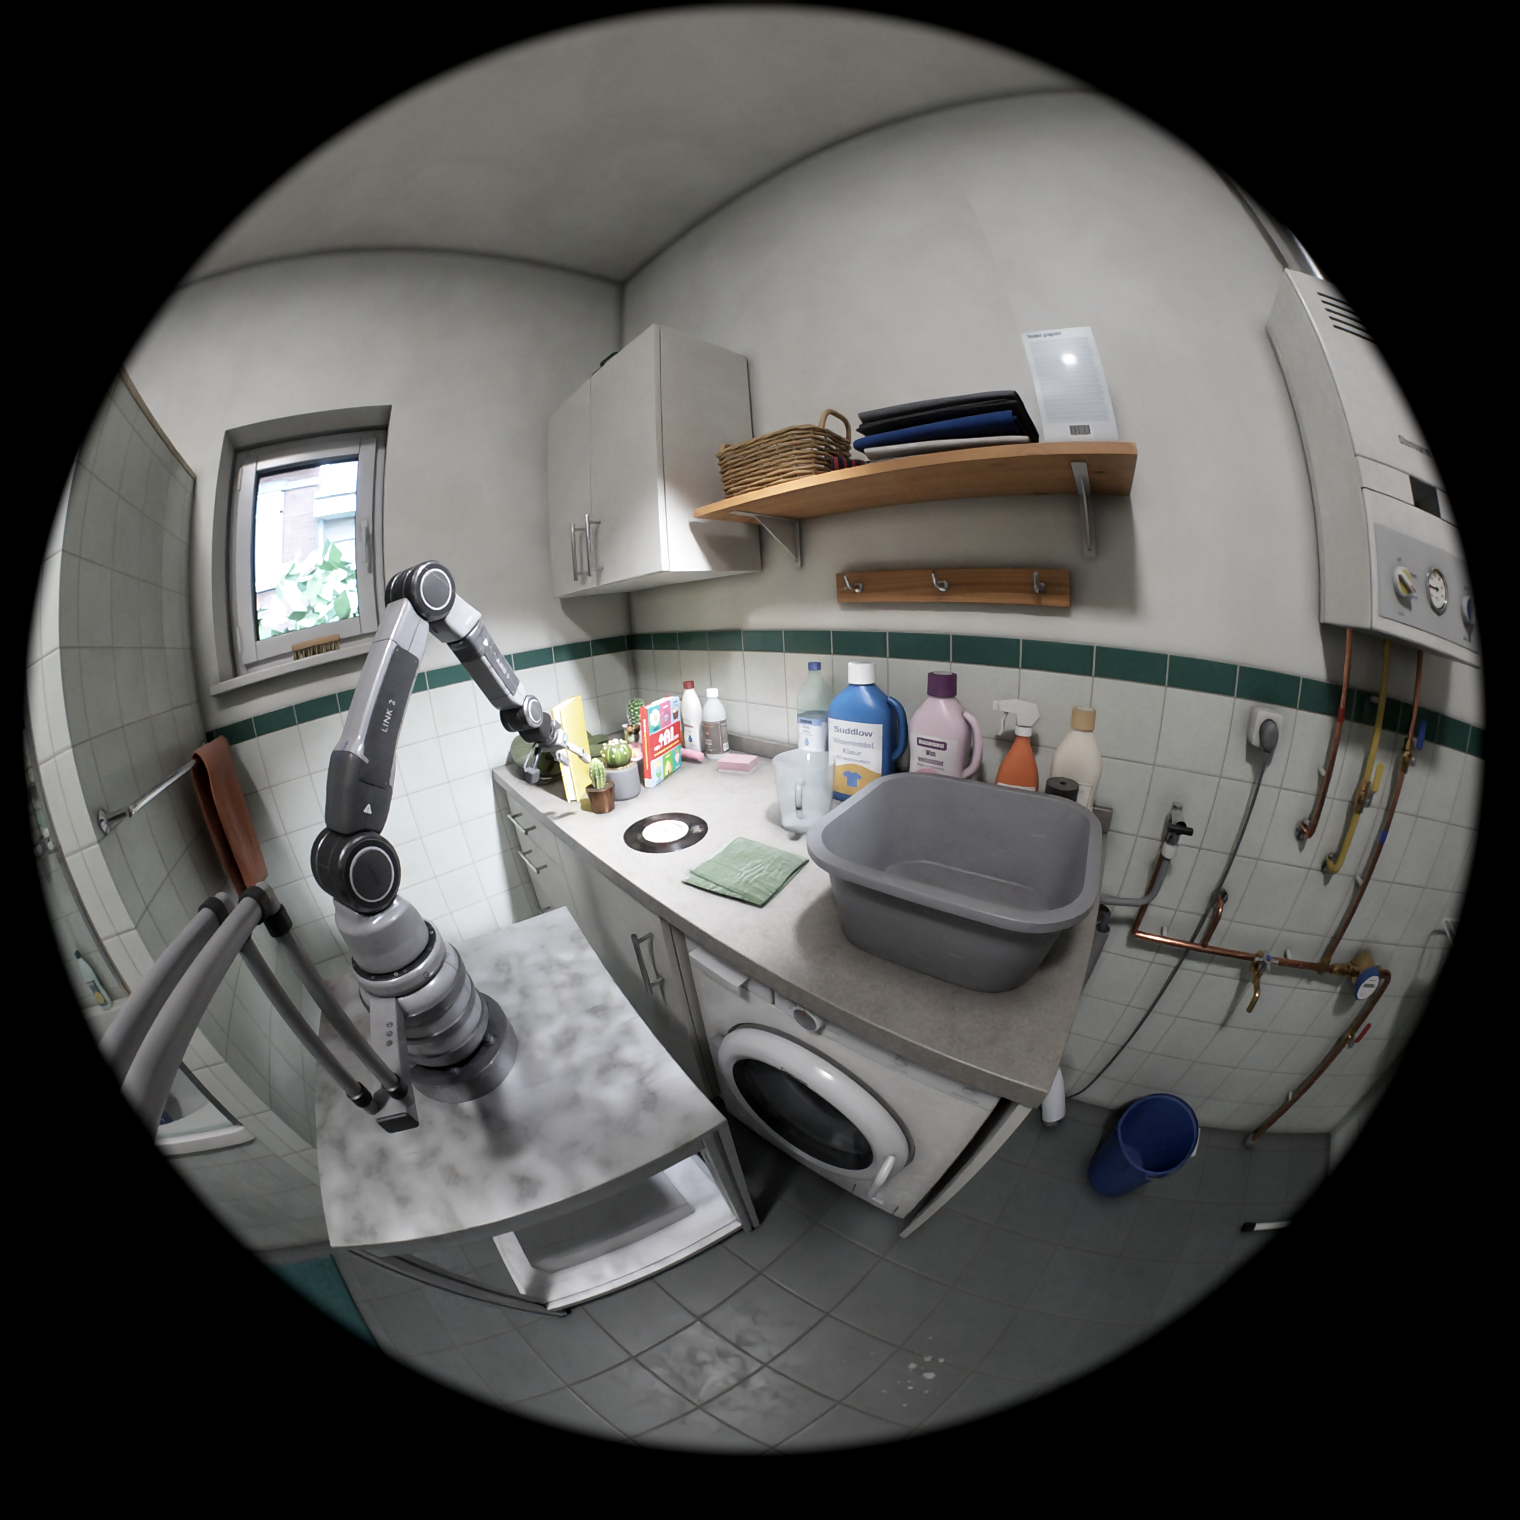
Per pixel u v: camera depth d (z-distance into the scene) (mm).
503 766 1339
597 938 1065
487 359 987
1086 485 527
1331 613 262
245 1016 356
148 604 273
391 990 342
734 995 708
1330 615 266
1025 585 710
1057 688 728
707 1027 835
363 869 343
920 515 835
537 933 760
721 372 930
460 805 1246
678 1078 469
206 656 555
